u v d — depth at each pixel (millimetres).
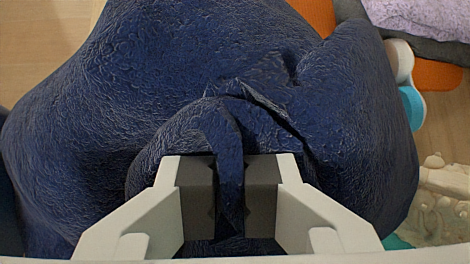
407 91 225
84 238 69
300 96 101
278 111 102
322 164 106
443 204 161
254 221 93
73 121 123
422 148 245
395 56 230
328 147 104
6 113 196
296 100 100
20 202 202
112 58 106
